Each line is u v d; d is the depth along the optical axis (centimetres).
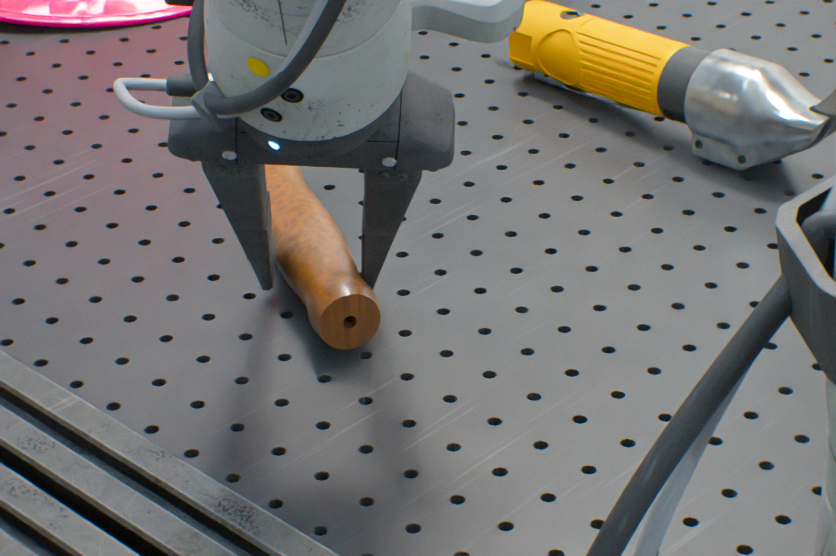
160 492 71.7
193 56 72.1
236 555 67.7
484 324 88.2
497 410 82.3
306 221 89.8
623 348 86.3
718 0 120.6
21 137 105.6
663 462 38.8
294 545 68.1
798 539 74.4
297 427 81.5
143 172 101.8
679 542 74.4
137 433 74.2
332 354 86.3
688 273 91.9
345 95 69.2
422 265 92.9
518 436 80.6
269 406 82.8
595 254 93.6
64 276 92.6
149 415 82.4
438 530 75.3
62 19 117.6
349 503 76.9
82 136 105.6
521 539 74.7
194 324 88.7
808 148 98.1
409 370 85.1
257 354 86.4
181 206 98.5
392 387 83.9
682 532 74.9
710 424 39.7
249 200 81.3
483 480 78.0
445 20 72.6
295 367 85.4
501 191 99.3
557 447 79.9
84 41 116.7
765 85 97.9
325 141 73.0
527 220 96.6
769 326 38.7
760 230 95.3
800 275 37.2
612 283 91.2
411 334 87.6
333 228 89.9
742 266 92.8
